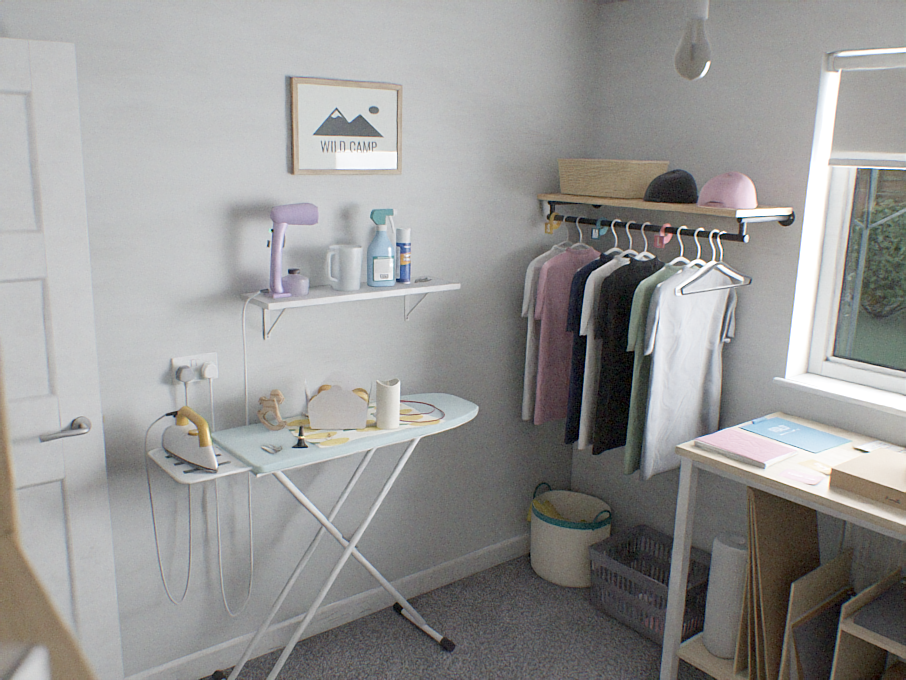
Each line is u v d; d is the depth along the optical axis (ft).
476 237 10.408
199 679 9.074
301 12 8.371
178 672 8.905
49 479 7.321
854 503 7.051
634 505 11.581
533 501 11.554
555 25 10.544
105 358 7.821
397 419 8.688
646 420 9.141
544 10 10.381
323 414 8.531
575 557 11.053
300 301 8.272
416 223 9.786
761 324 9.684
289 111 8.503
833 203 9.317
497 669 9.386
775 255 9.433
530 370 10.701
